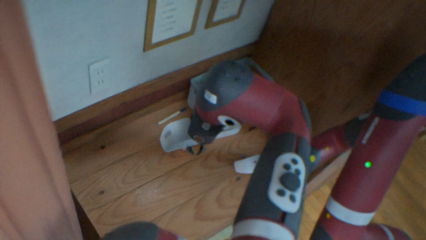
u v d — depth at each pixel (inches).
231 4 36.23
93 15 29.02
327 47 36.30
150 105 46.94
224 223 44.39
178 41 38.24
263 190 17.05
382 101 21.05
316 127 44.21
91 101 40.31
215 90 20.69
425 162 86.31
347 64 35.24
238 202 43.97
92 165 45.32
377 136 21.63
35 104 10.59
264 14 41.36
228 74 19.97
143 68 39.67
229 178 45.21
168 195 44.04
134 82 41.27
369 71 33.44
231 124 23.58
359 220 25.14
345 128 32.11
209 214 43.26
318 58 38.14
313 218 78.96
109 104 41.62
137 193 44.03
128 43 34.58
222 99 20.89
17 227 17.61
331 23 34.34
